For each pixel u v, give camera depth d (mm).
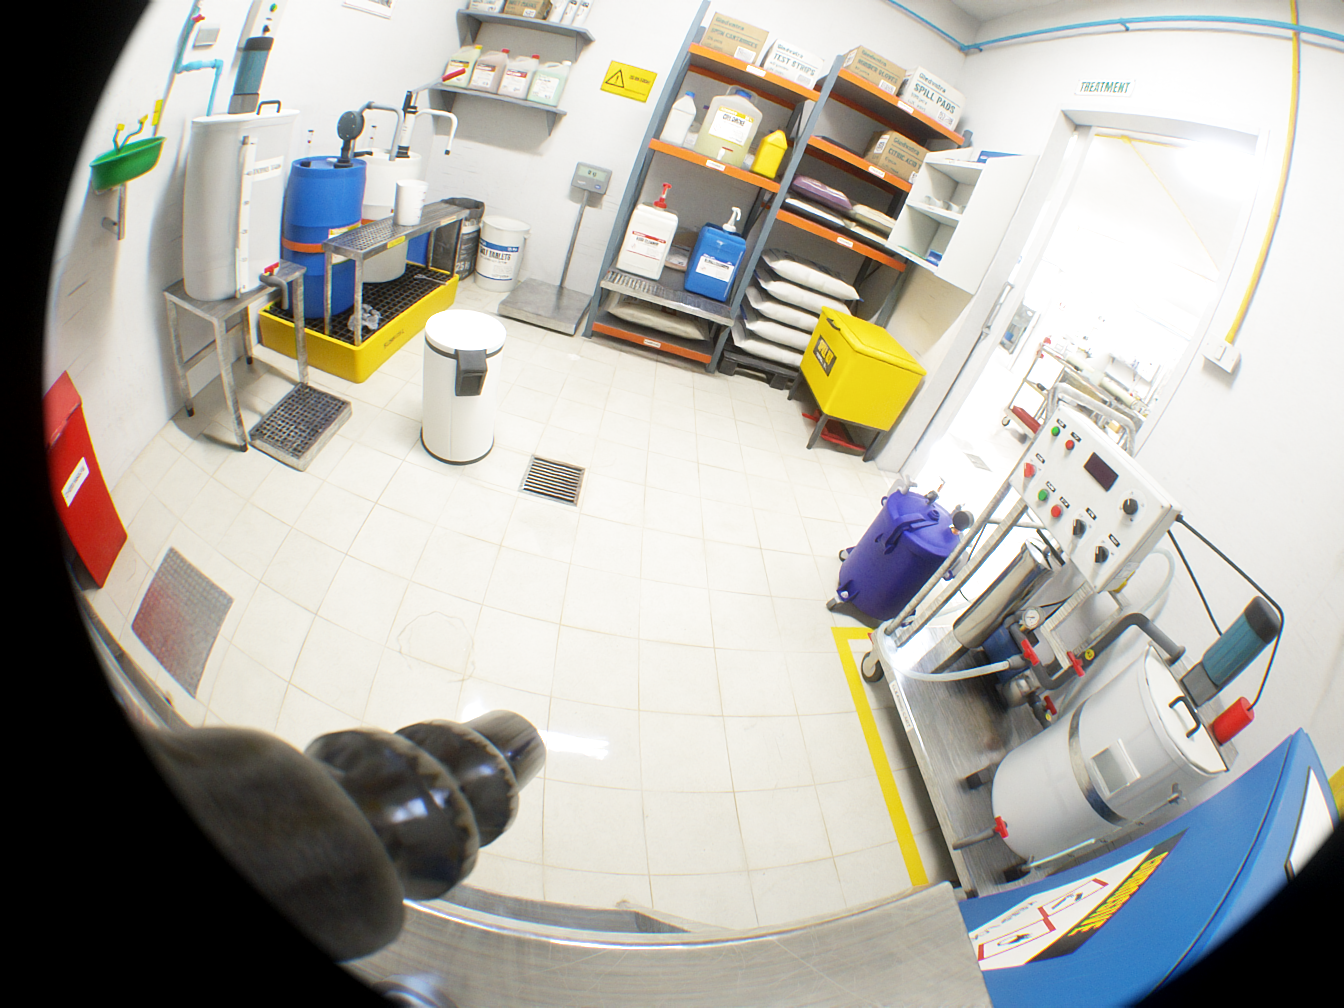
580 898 380
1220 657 426
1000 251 1853
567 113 2218
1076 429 764
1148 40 1017
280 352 1093
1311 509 457
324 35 745
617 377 2124
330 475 903
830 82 1918
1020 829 514
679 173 2526
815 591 1415
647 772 707
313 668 477
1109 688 600
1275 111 543
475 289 2290
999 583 911
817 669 1129
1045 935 121
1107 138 2749
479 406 1195
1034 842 471
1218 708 443
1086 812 422
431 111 1392
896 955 70
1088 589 682
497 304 2249
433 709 600
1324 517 410
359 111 974
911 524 1235
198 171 353
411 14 1203
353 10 814
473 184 2285
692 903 445
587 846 497
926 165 2166
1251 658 365
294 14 516
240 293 615
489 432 1302
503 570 1009
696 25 1688
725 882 511
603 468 1542
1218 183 1973
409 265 1868
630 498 1471
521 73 1896
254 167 525
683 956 63
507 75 1880
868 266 2960
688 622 1130
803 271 2487
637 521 1393
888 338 2365
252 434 745
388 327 1375
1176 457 912
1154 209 3365
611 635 996
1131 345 7182
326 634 565
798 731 926
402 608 753
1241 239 756
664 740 795
